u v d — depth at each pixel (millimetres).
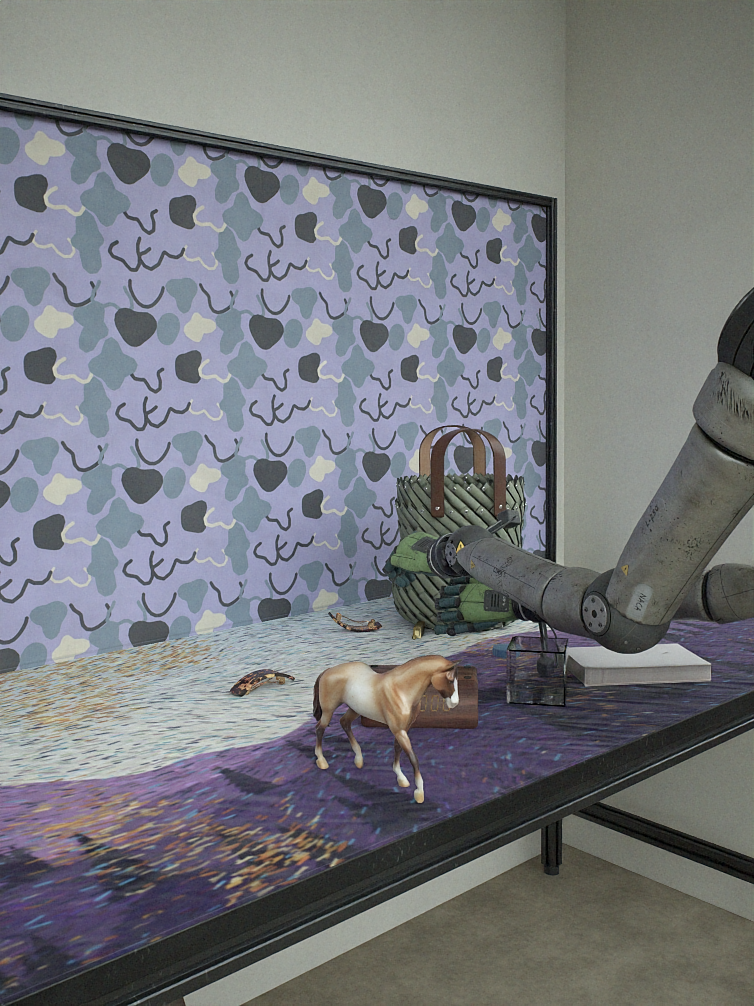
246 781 1080
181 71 1710
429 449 1913
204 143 1680
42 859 904
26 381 1523
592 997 1940
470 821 1001
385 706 1027
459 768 1107
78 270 1566
